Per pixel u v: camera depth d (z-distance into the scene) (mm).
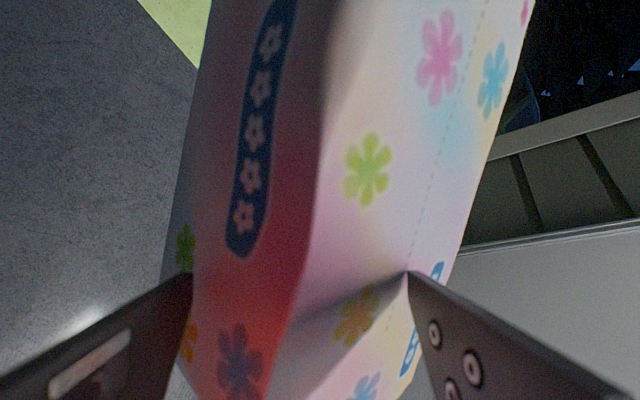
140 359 72
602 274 539
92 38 372
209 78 115
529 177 804
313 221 74
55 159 311
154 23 452
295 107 75
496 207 808
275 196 82
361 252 89
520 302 582
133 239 353
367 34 68
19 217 278
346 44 68
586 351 486
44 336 271
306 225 75
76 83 345
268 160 83
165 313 85
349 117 71
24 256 274
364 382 113
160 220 385
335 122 69
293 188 78
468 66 102
